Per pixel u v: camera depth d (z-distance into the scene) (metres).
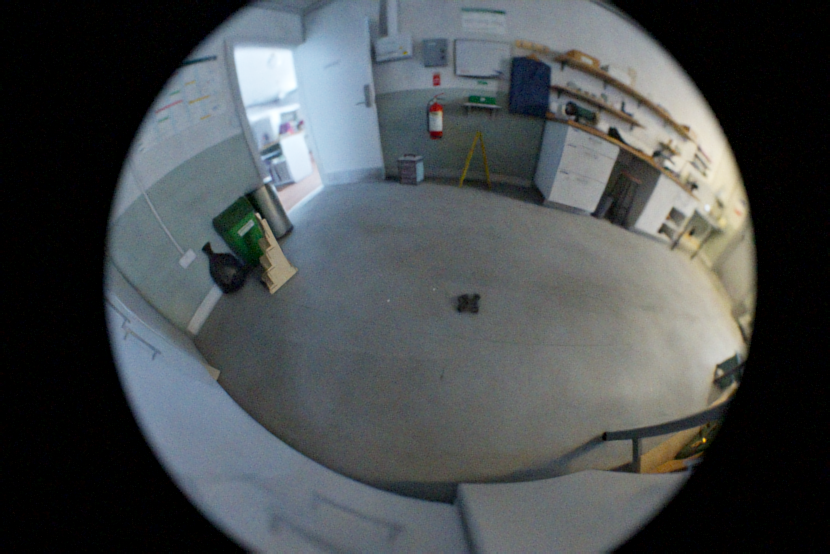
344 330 0.821
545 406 0.554
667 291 0.829
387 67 1.161
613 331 0.717
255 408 0.509
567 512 0.121
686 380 0.345
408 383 0.665
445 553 0.091
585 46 0.500
